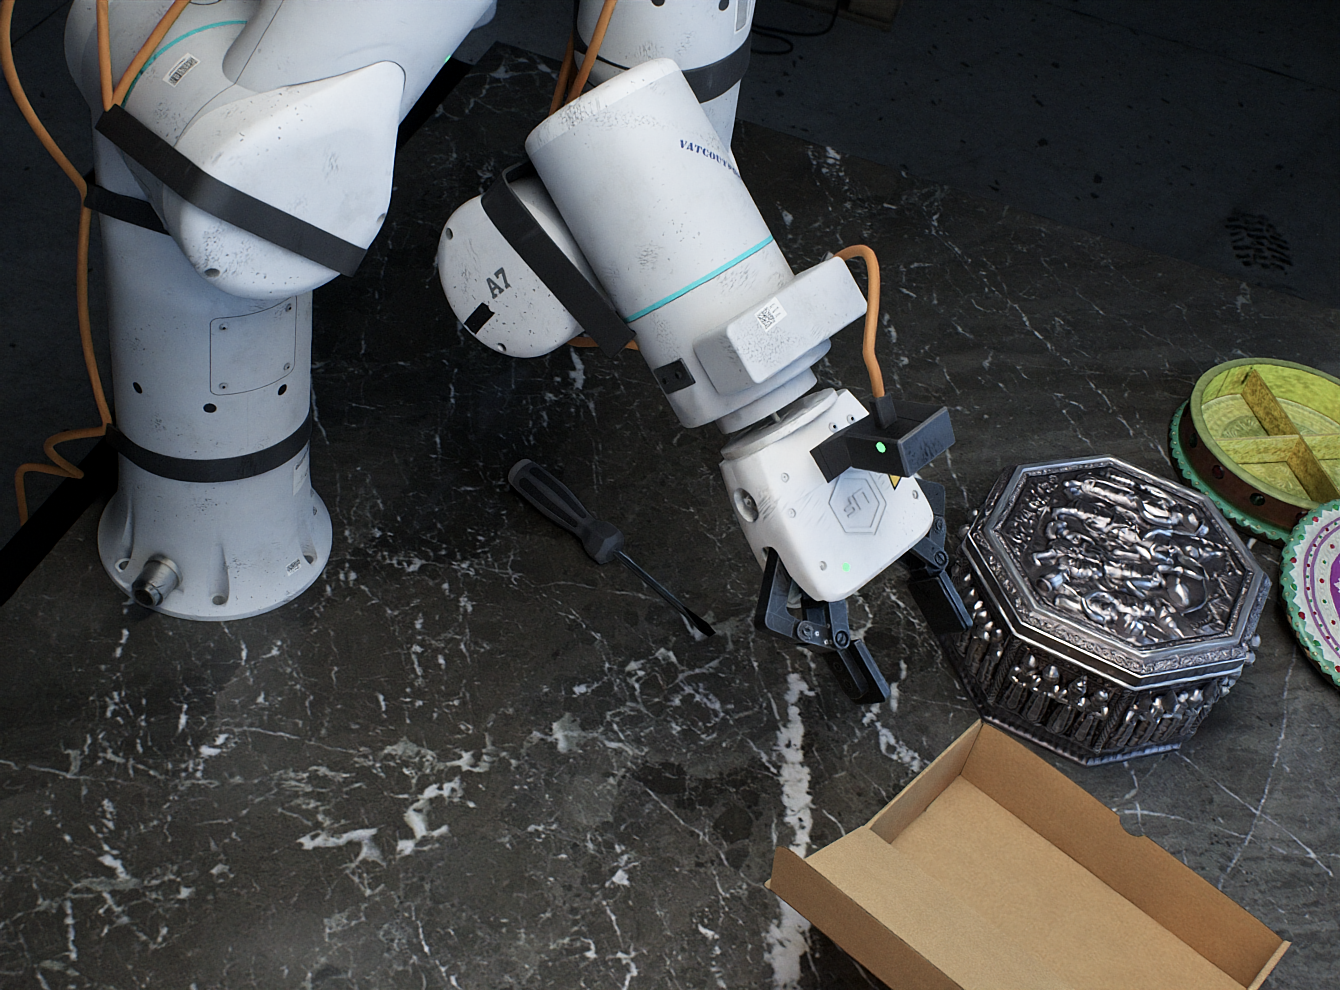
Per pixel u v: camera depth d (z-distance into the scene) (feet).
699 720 3.991
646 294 3.237
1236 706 4.279
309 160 3.024
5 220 8.825
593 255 3.282
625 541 4.352
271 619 4.005
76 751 3.676
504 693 3.959
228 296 3.441
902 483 3.427
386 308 4.837
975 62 11.460
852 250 3.233
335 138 3.022
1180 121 11.334
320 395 4.551
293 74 2.992
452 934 3.511
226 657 3.909
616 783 3.832
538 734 3.893
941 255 5.423
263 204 3.031
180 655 3.893
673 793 3.837
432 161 5.356
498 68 5.781
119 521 3.977
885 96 10.985
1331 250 10.532
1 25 2.974
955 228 5.538
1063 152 10.845
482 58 5.809
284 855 3.578
